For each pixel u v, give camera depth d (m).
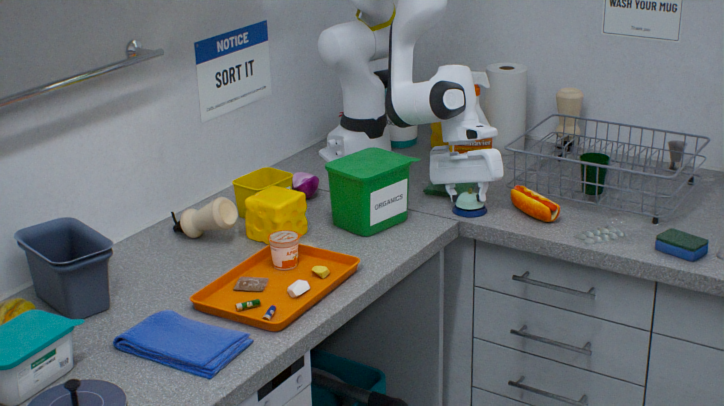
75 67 2.088
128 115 2.244
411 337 2.524
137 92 2.253
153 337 1.831
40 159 2.058
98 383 1.661
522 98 2.702
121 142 2.242
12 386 1.656
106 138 2.201
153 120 2.314
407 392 2.597
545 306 2.345
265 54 2.613
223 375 1.750
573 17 2.683
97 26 2.117
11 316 1.803
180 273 2.122
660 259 2.130
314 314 1.944
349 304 1.988
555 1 2.695
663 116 2.642
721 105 2.548
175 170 2.411
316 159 2.749
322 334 1.923
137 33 2.218
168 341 1.817
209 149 2.502
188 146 2.434
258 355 1.808
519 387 2.414
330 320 1.938
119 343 1.828
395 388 2.615
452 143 2.351
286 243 2.086
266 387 1.914
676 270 2.088
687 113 2.604
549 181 2.402
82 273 1.905
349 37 2.503
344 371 2.624
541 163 2.680
